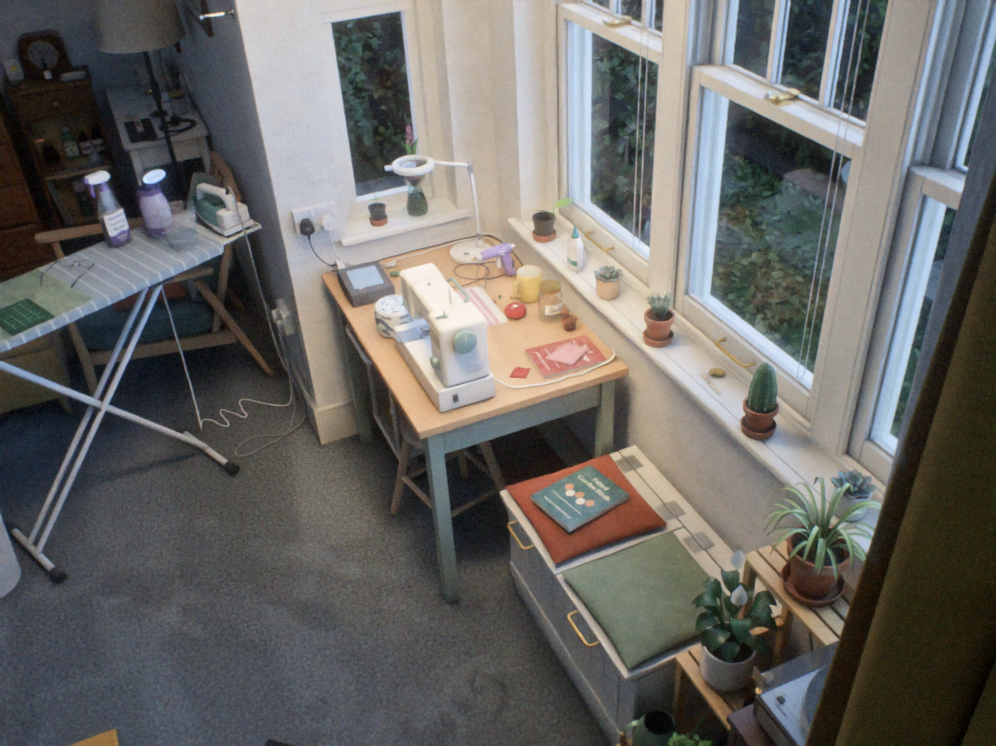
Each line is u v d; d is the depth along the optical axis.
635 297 2.864
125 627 3.009
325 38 3.050
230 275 4.886
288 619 3.002
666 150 2.516
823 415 2.208
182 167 5.351
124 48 3.805
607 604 2.358
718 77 2.264
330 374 3.578
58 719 2.741
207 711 2.737
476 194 3.427
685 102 2.388
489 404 2.644
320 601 3.056
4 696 2.816
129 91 5.020
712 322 2.580
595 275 2.835
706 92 2.344
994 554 0.366
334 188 3.191
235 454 3.684
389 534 3.289
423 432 2.566
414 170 3.091
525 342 2.890
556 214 3.291
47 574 3.217
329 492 3.483
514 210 3.359
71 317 2.865
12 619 3.061
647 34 2.581
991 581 0.373
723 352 2.497
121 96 4.959
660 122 2.505
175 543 3.307
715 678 2.099
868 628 0.551
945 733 0.430
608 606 2.353
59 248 4.048
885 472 2.092
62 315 2.854
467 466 3.473
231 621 3.007
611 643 2.310
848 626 0.541
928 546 0.389
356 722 2.682
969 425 0.351
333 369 3.571
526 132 3.149
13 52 4.835
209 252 3.152
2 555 3.089
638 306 2.821
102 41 3.828
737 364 2.504
